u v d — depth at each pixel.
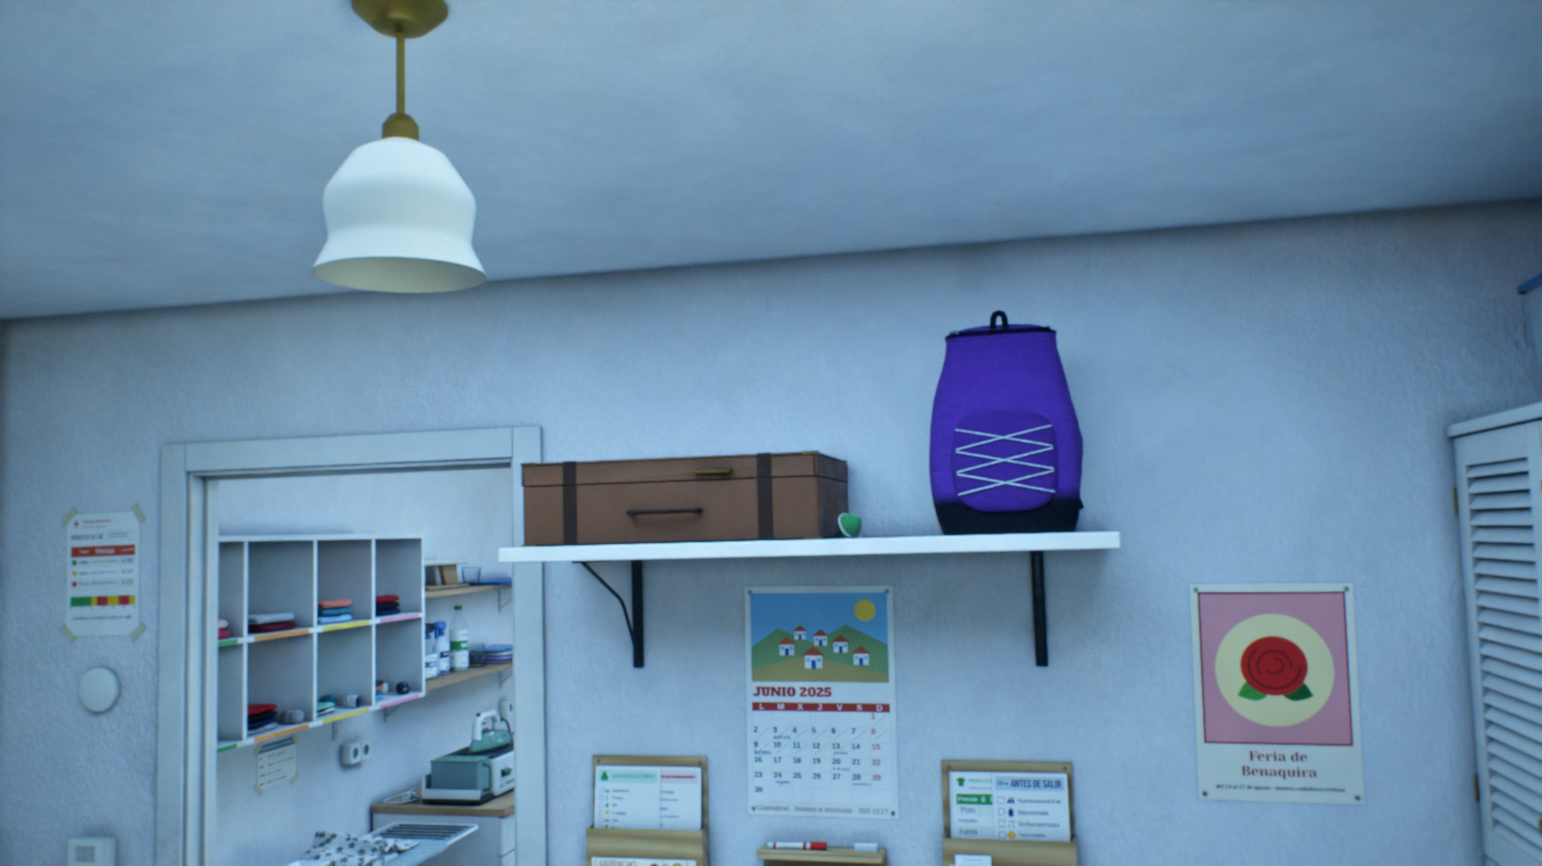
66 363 3.007
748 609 2.571
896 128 1.783
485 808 4.513
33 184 1.939
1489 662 2.171
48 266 2.496
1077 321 2.462
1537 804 1.974
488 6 1.339
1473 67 1.603
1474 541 2.214
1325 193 2.204
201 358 2.921
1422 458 2.299
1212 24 1.441
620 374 2.676
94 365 2.988
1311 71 1.601
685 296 2.655
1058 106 1.708
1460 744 2.250
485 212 2.177
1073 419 2.201
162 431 2.931
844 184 2.063
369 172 1.238
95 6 1.313
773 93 1.628
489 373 2.747
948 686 2.467
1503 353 2.281
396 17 1.301
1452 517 2.280
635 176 1.985
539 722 2.647
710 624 2.589
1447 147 1.948
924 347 2.528
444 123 1.709
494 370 2.745
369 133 1.742
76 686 2.934
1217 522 2.374
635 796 2.578
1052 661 2.425
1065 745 2.408
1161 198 2.207
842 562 2.535
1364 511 2.315
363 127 1.716
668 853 2.520
